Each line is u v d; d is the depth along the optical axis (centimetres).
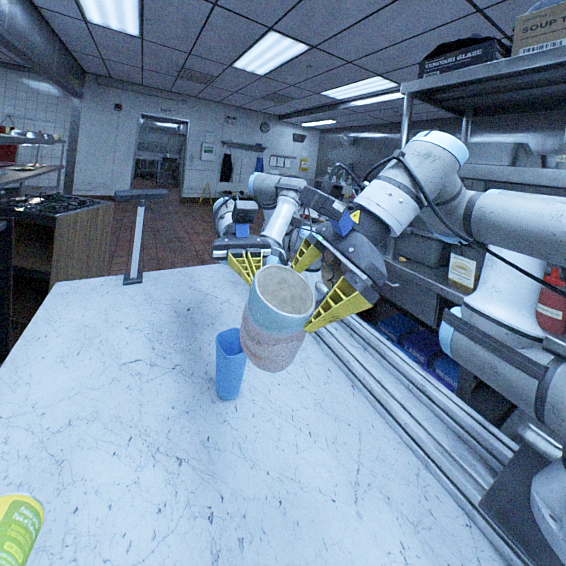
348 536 28.3
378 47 242.7
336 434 38.9
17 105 411.0
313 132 733.4
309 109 546.1
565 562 25.2
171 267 247.5
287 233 74.5
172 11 220.6
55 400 39.2
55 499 28.5
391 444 38.4
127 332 55.0
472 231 26.6
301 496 31.2
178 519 28.1
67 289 68.1
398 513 30.7
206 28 243.8
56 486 29.6
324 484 32.6
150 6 216.6
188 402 41.2
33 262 153.9
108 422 37.0
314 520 29.2
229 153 604.8
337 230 27.7
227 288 77.9
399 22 199.0
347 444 37.7
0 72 398.5
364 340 59.1
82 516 27.5
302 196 28.1
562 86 98.6
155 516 28.1
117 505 28.6
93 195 471.3
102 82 467.1
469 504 31.2
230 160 601.2
